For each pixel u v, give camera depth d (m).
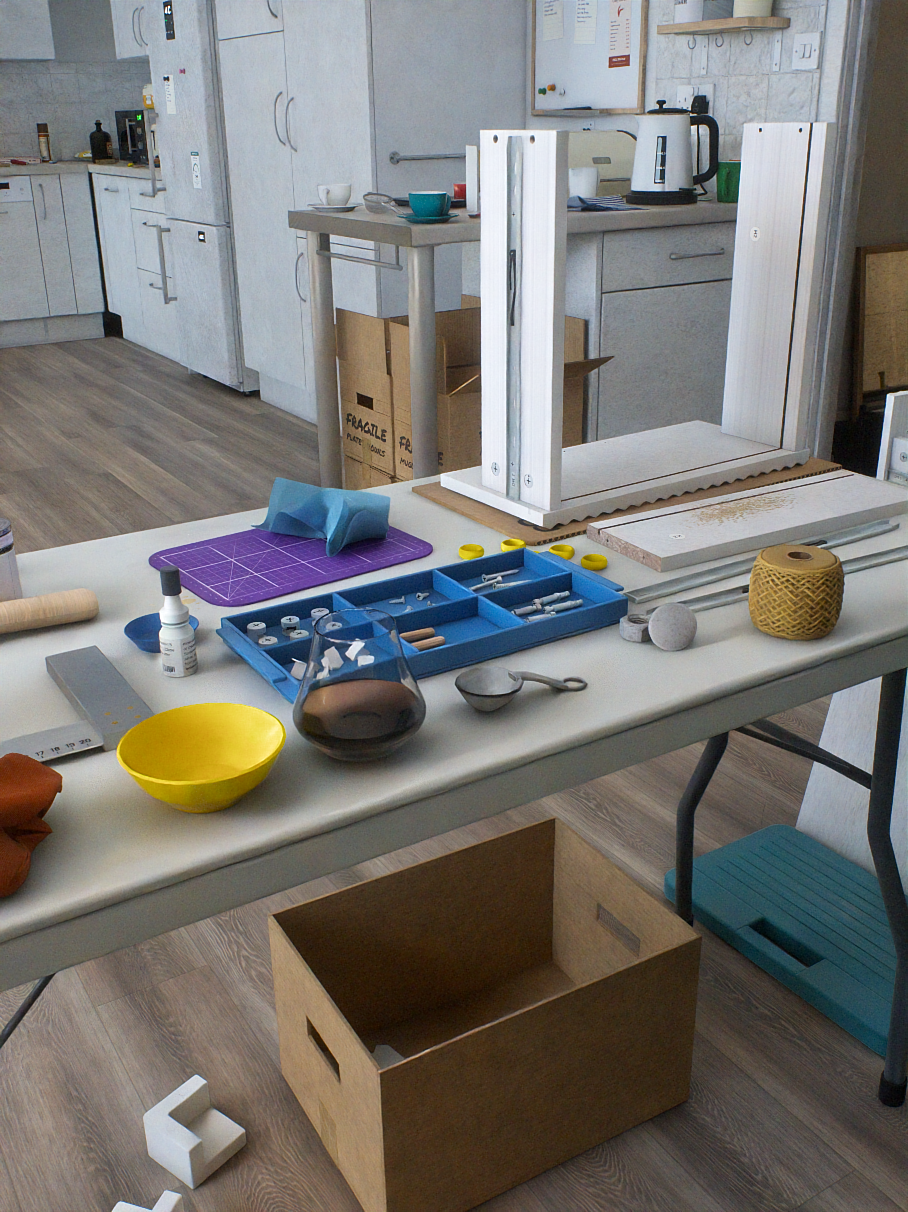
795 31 3.013
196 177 4.896
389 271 3.944
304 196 4.236
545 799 2.126
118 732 0.803
